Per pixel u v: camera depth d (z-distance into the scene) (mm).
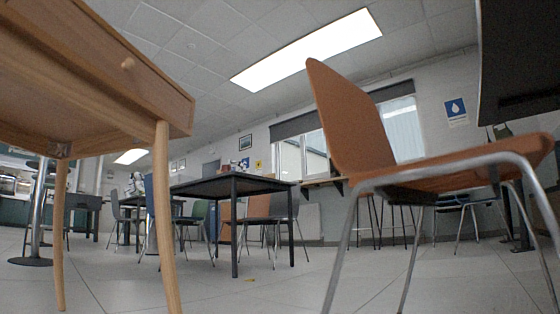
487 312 606
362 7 2499
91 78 398
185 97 727
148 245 2630
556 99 587
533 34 375
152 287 1201
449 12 2415
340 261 428
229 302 1037
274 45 3167
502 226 2420
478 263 1322
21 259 1178
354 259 2290
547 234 1595
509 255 1326
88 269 1428
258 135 5420
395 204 448
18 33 236
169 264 551
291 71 3752
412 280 1225
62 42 313
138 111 543
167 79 631
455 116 3012
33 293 708
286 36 3002
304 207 4230
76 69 362
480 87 626
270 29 2865
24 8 227
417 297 923
